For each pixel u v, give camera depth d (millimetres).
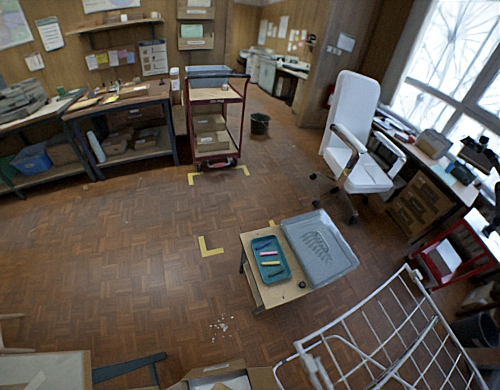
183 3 1065
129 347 701
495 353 596
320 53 1852
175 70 1172
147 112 1262
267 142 2303
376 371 700
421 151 1327
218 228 1358
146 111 1252
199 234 1301
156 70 1471
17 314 547
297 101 2862
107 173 1614
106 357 624
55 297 745
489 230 677
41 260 870
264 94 3921
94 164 1359
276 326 920
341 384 668
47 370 168
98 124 1605
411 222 1377
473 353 645
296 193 1713
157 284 1000
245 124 2611
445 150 1202
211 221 1393
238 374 606
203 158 1609
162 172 1710
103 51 1096
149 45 1256
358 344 835
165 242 1214
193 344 794
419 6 971
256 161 1986
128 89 1123
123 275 988
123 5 883
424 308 969
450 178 1067
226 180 1727
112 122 1183
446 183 992
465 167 1025
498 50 639
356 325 924
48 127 1298
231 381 579
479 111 976
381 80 1915
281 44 3833
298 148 2299
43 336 563
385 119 1694
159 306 909
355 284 1132
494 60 701
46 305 689
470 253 1220
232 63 5381
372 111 1350
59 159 1268
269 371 508
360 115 1363
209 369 635
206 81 1461
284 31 3527
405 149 1295
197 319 899
